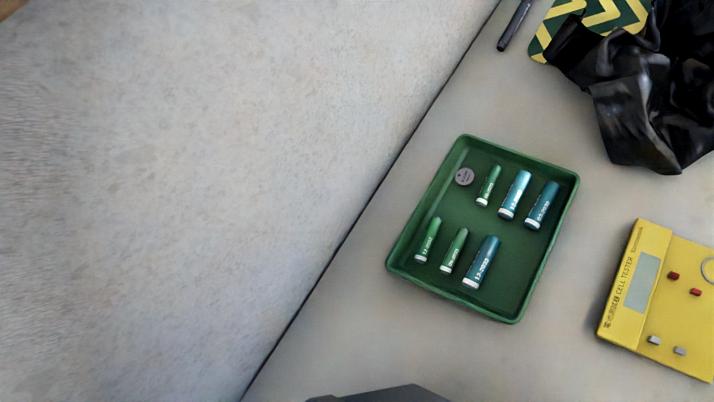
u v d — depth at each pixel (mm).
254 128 245
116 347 217
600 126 371
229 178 241
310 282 348
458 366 325
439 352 330
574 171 398
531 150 408
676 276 336
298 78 262
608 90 356
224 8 205
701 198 385
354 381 321
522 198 384
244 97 232
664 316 333
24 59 150
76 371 204
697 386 318
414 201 385
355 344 332
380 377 322
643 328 329
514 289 349
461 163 400
